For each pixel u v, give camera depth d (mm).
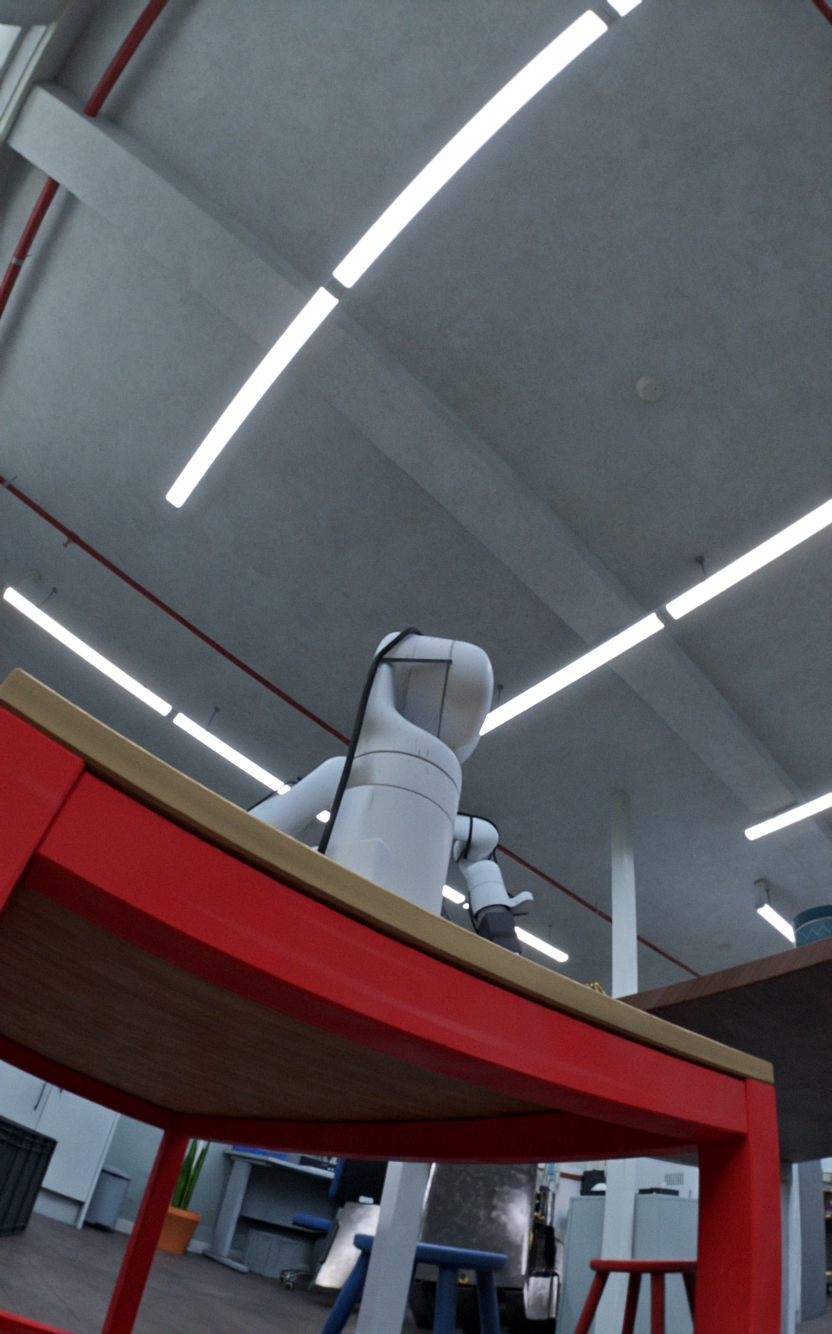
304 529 2877
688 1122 280
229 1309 1701
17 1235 1637
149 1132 3354
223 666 3566
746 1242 256
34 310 2296
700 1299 249
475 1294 2010
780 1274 249
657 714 3278
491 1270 849
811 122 1467
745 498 2417
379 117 1717
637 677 2930
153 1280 1804
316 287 2137
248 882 212
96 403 2576
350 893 234
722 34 1350
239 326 2131
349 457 2605
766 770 3202
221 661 3542
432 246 1997
